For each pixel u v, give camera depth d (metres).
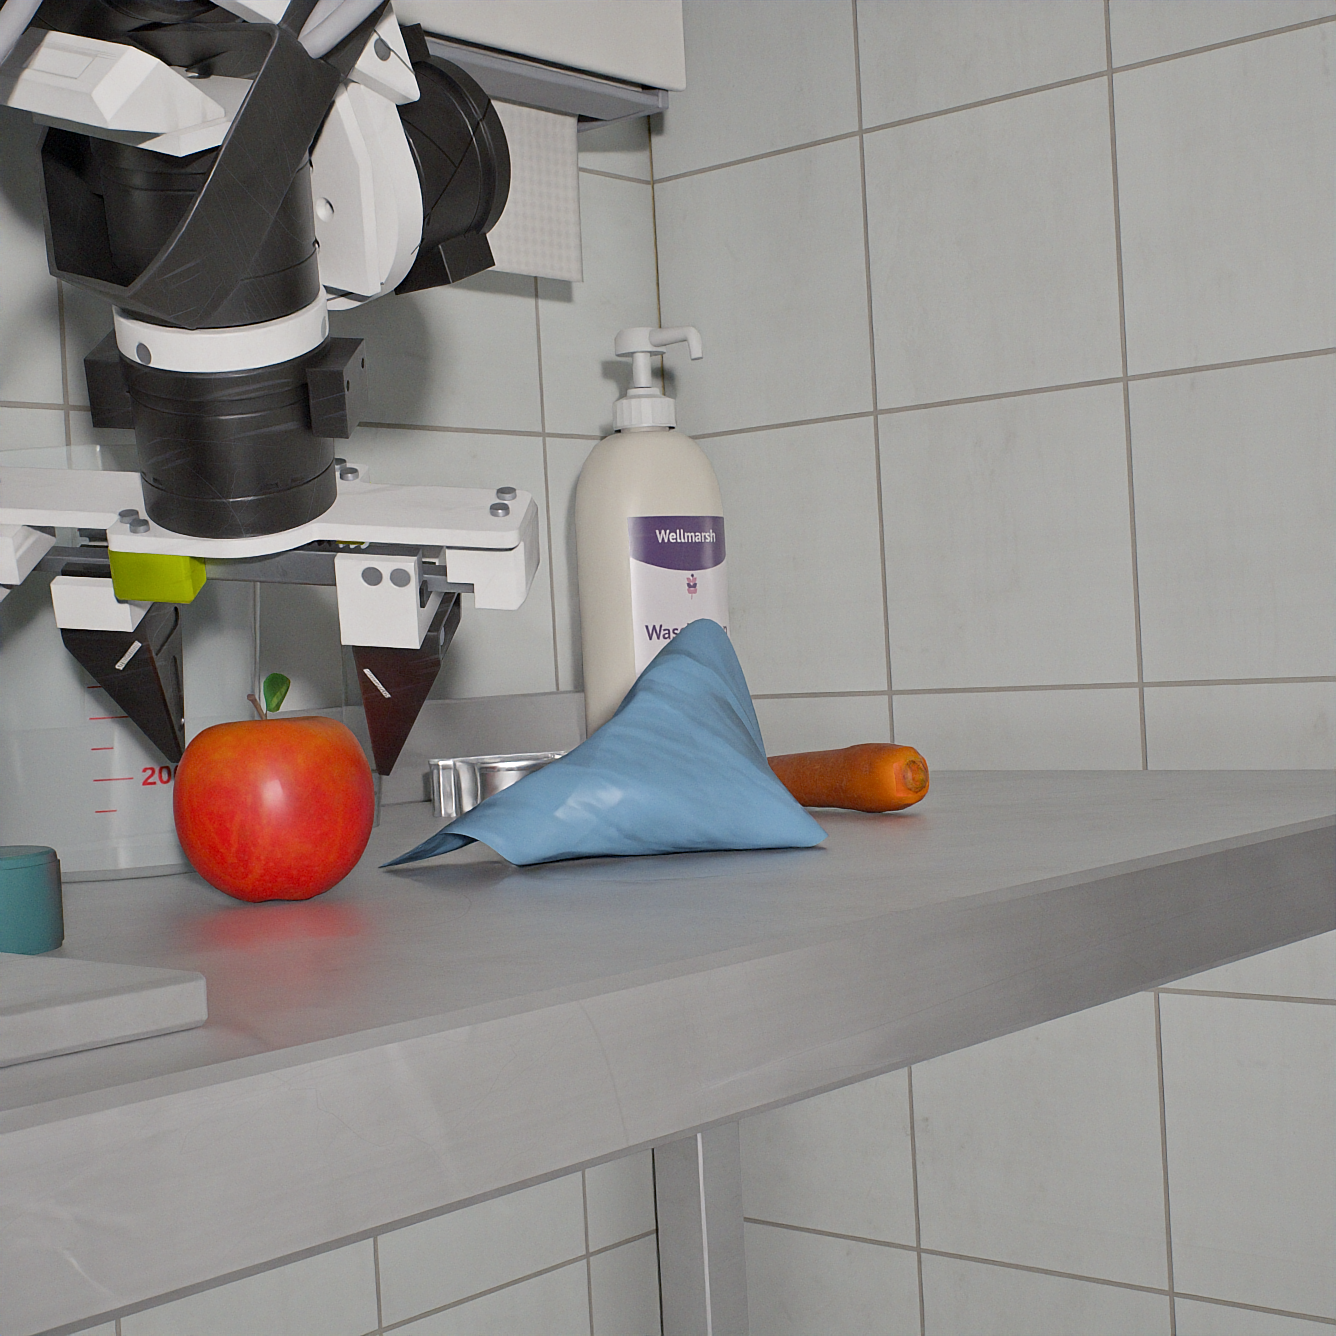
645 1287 1.210
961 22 1.102
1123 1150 1.069
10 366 0.923
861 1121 1.174
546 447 1.172
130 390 0.583
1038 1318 1.106
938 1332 1.147
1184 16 1.021
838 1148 1.185
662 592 1.051
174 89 0.519
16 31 0.483
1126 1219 1.070
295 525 0.594
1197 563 1.029
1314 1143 1.003
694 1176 1.169
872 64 1.139
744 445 1.207
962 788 0.969
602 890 0.635
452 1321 1.098
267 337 0.563
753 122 1.193
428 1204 0.422
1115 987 0.627
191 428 0.572
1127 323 1.048
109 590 0.611
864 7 1.141
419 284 0.632
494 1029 0.437
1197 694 1.032
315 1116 0.401
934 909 0.561
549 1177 0.450
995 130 1.092
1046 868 0.631
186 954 0.541
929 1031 0.555
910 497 1.136
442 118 0.604
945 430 1.119
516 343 1.157
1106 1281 1.079
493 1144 0.436
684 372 1.234
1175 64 1.025
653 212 1.245
